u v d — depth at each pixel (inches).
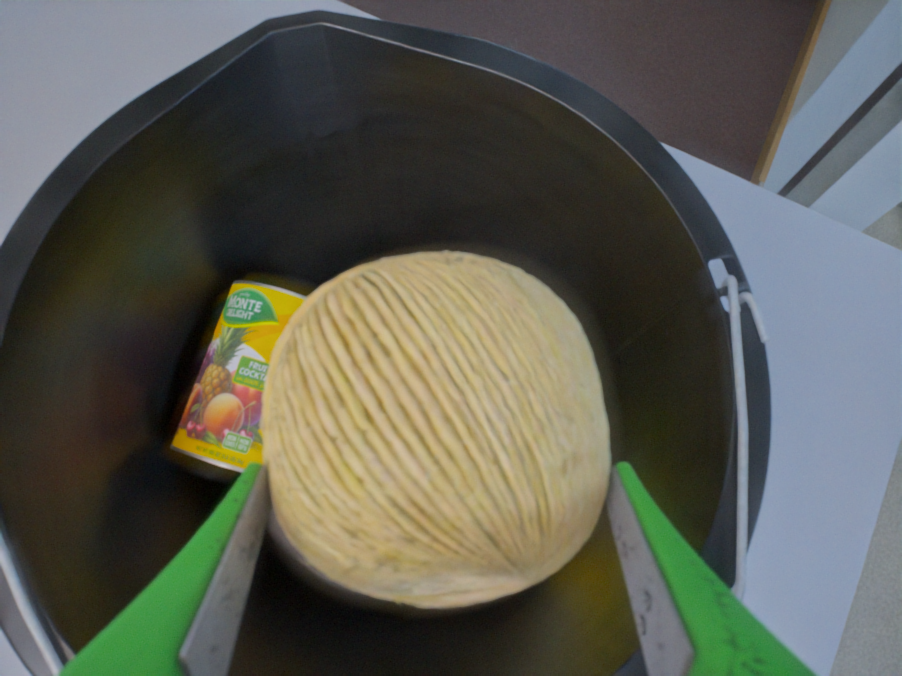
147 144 13.01
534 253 17.39
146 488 15.13
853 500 21.58
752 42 68.95
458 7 68.87
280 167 15.58
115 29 25.72
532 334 5.96
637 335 14.99
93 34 25.62
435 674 13.83
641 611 5.56
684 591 5.00
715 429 11.99
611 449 16.46
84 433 13.40
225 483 19.36
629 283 14.77
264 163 15.24
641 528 5.78
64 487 12.37
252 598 16.39
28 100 24.71
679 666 4.66
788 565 20.94
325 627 17.03
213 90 13.31
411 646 16.12
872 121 42.09
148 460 15.56
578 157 13.94
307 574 19.78
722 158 64.90
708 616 4.75
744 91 67.19
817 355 22.94
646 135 13.04
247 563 5.87
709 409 12.31
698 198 12.69
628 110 66.06
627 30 68.80
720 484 11.31
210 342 18.05
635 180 13.15
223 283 17.33
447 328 5.73
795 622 20.47
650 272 13.94
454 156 15.77
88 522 12.61
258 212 16.42
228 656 5.33
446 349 5.62
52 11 25.87
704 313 12.56
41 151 24.13
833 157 46.12
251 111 14.15
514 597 16.86
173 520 15.71
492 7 69.02
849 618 53.33
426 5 68.81
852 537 21.25
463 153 15.60
